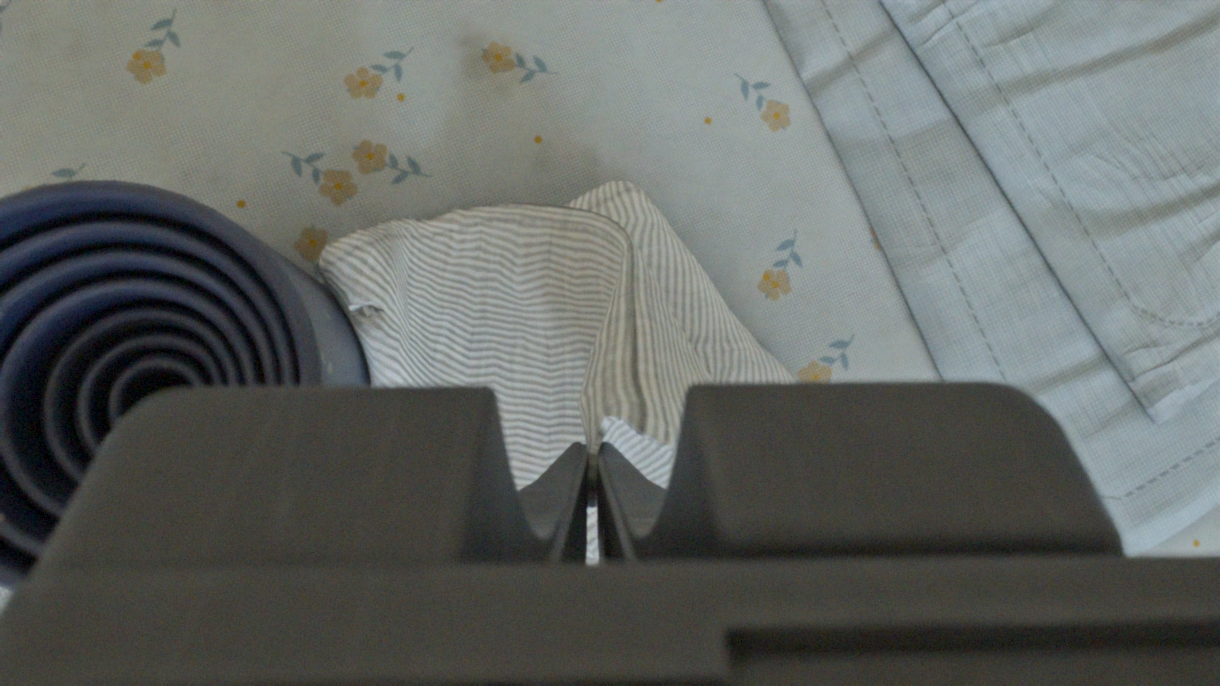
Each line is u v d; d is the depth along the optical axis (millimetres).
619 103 216
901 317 220
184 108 202
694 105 218
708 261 215
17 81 198
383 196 206
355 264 168
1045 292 224
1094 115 230
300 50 207
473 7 214
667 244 185
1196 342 226
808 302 217
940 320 219
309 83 206
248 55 205
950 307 220
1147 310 225
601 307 183
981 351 220
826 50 223
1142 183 230
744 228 217
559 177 212
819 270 218
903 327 220
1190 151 233
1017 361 221
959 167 225
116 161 198
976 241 223
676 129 217
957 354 219
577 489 113
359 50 209
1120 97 232
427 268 196
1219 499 225
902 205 221
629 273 162
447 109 210
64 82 199
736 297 215
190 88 202
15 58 198
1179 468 224
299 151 204
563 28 217
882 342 219
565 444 192
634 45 218
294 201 202
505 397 194
